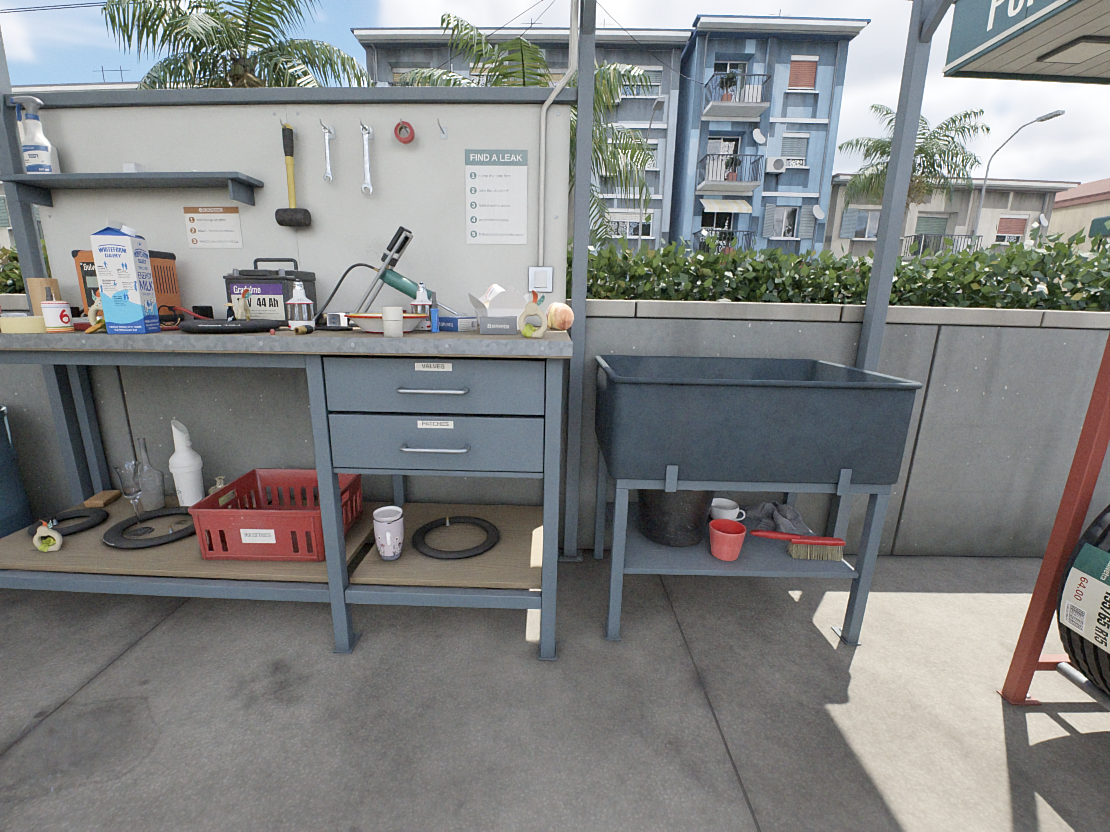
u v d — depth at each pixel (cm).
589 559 188.3
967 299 228.3
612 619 141.8
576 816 93.0
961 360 174.3
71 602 154.3
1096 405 102.8
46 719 110.7
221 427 187.2
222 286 171.1
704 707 119.3
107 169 162.3
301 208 158.8
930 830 90.2
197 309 162.8
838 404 123.7
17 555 141.5
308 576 135.3
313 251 167.5
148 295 117.2
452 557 144.7
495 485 190.4
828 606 160.2
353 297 171.1
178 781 97.6
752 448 127.1
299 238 166.6
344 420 120.2
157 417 186.8
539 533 163.1
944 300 238.0
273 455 189.5
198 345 111.5
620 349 176.3
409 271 168.5
